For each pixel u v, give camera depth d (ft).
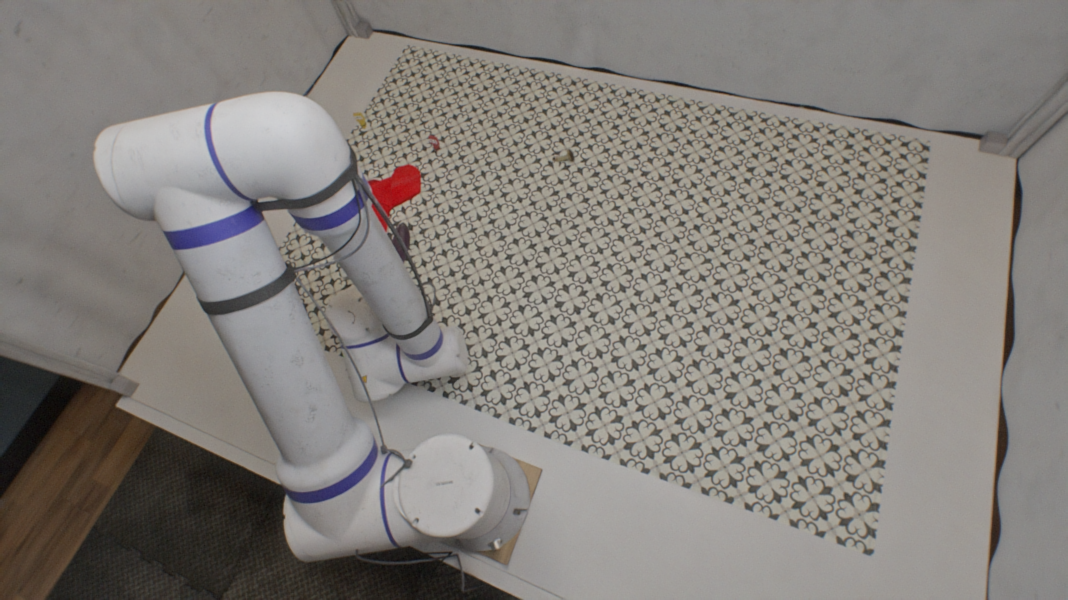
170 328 4.653
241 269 2.281
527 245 4.502
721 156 4.604
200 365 4.459
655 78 5.049
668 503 3.541
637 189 4.582
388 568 5.830
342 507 2.803
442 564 5.772
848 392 3.671
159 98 4.227
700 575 3.347
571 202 4.620
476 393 4.030
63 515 6.623
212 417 4.249
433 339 3.413
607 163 4.737
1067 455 2.873
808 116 4.655
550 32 5.074
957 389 3.587
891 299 3.894
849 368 3.735
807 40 4.182
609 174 4.685
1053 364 3.151
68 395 7.252
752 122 4.706
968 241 3.997
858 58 4.140
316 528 2.857
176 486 6.544
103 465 6.826
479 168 4.894
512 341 4.164
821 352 3.807
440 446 2.921
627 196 4.567
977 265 3.914
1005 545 3.139
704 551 3.398
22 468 6.965
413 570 5.787
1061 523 2.802
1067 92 3.641
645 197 4.538
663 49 4.746
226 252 2.232
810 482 3.475
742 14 4.188
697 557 3.389
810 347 3.832
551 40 5.154
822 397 3.681
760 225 4.283
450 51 5.605
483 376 4.078
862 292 3.945
